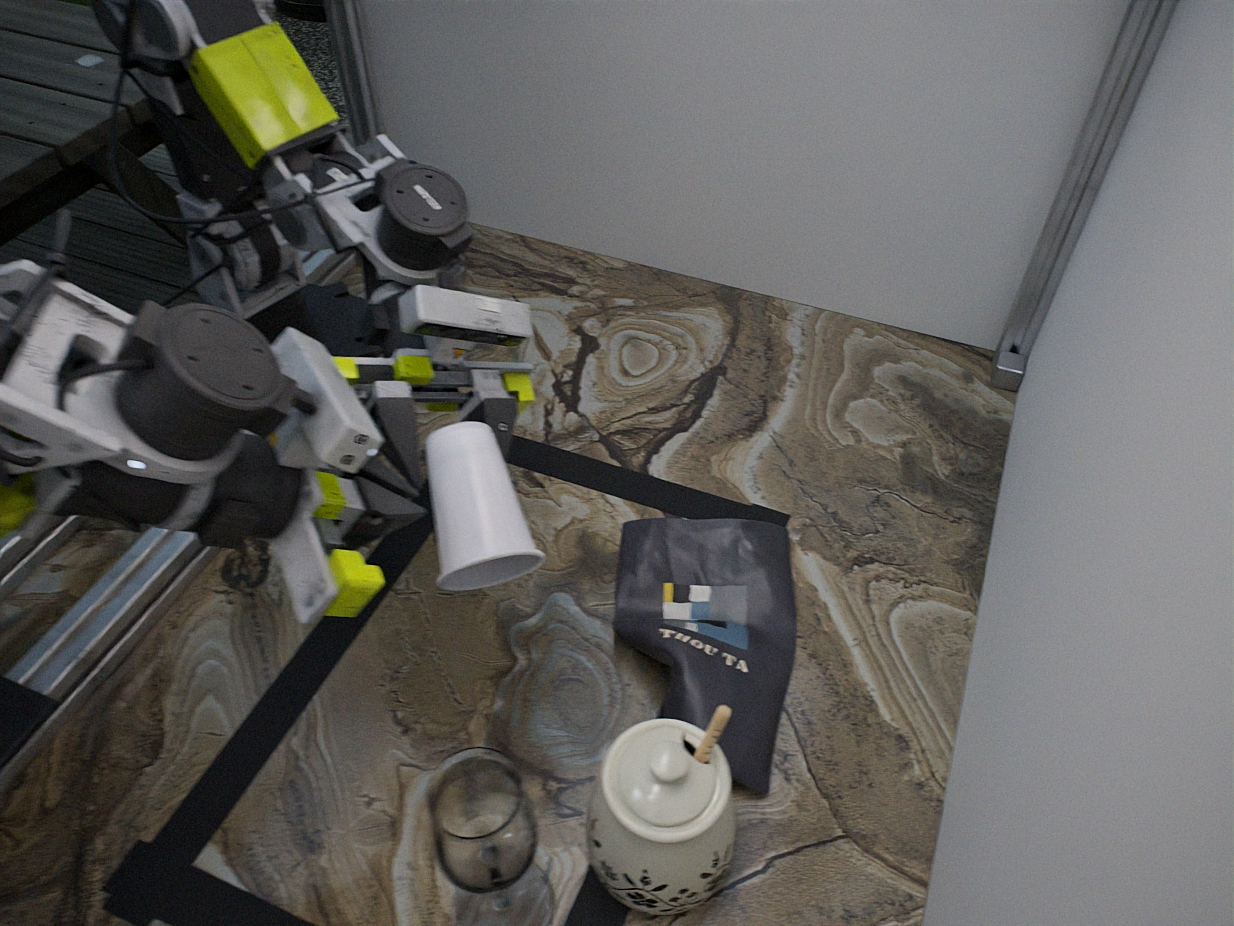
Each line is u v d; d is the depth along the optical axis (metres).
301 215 0.659
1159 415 0.421
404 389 0.628
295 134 0.669
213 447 0.421
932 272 0.979
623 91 0.975
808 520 0.847
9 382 0.376
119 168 2.140
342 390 0.483
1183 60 0.619
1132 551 0.399
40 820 0.654
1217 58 0.522
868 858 0.640
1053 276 0.899
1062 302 0.839
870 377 0.983
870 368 0.993
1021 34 0.796
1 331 0.378
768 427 0.930
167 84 0.706
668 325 1.040
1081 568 0.478
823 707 0.719
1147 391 0.455
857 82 0.876
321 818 0.656
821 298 1.054
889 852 0.643
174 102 0.716
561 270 1.111
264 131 0.656
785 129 0.935
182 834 0.648
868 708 0.718
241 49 0.652
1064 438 0.632
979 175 0.891
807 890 0.625
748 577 0.781
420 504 0.857
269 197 0.674
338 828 0.651
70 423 0.381
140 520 0.449
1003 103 0.839
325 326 0.946
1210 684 0.280
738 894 0.623
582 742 0.697
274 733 0.700
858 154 0.923
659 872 0.568
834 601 0.786
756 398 0.959
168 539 0.784
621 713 0.714
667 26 0.910
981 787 0.557
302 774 0.678
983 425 0.934
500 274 1.104
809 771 0.683
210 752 0.689
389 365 0.640
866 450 0.909
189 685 0.727
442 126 1.095
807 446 0.912
